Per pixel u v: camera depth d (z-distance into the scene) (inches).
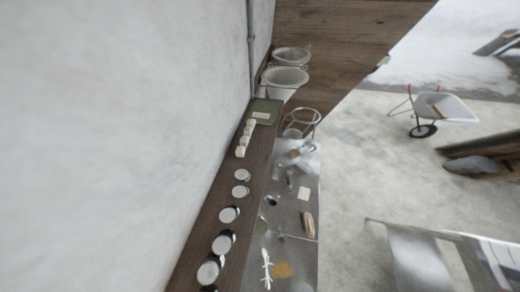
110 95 4.78
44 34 3.22
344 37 30.50
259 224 28.63
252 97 27.37
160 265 10.98
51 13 3.23
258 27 20.21
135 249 7.86
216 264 11.96
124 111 5.36
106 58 4.41
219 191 17.67
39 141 3.55
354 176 72.00
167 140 8.06
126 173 6.11
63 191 4.25
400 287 43.42
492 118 93.03
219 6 9.57
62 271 4.77
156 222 9.07
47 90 3.46
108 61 4.48
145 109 6.19
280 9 27.78
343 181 70.62
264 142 21.80
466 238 31.22
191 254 14.18
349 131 88.57
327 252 54.87
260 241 30.47
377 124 91.51
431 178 70.85
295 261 28.52
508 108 98.08
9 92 2.99
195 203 14.59
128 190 6.43
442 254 54.04
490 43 131.30
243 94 21.90
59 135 3.86
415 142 83.20
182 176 10.69
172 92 7.47
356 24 27.97
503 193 66.31
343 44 31.90
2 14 2.71
